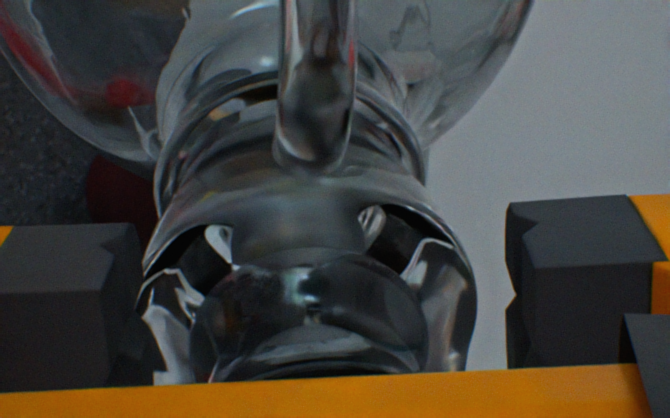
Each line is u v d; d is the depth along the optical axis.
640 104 0.360
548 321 0.091
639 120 0.361
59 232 0.102
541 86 0.335
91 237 0.100
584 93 0.346
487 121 0.326
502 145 0.331
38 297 0.091
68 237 0.101
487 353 0.341
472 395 0.054
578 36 0.340
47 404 0.056
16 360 0.092
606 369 0.056
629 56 0.354
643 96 0.360
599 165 0.355
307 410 0.053
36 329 0.091
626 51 0.353
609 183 0.358
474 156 0.325
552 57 0.336
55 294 0.091
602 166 0.355
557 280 0.090
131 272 0.103
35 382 0.093
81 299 0.091
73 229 0.102
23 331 0.092
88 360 0.092
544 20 0.332
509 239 0.104
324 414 0.052
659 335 0.056
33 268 0.095
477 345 0.338
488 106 0.325
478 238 0.332
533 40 0.331
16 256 0.097
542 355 0.092
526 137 0.335
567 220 0.098
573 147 0.347
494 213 0.333
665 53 0.363
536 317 0.091
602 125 0.352
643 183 0.367
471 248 0.331
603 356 0.092
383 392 0.055
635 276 0.090
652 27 0.357
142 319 0.110
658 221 0.096
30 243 0.100
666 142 0.370
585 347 0.092
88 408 0.055
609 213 0.099
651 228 0.095
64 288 0.091
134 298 0.104
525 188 0.339
